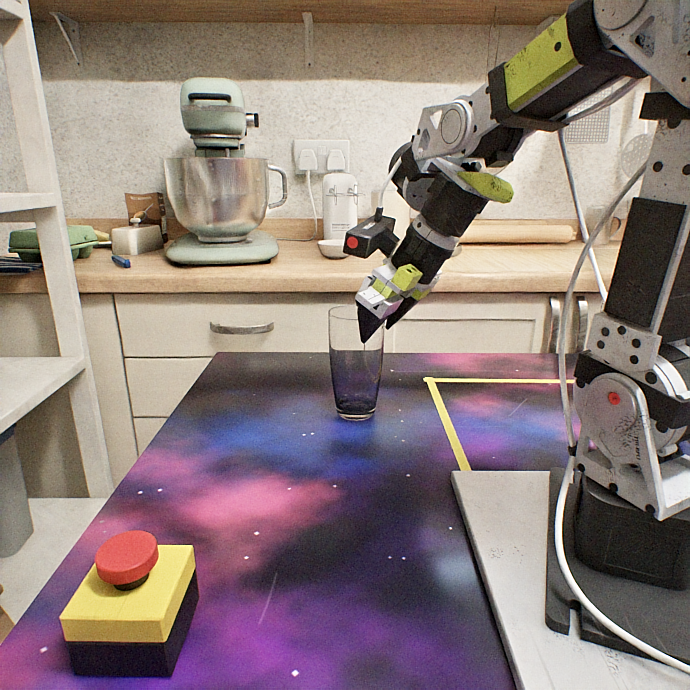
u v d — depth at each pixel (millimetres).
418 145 544
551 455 602
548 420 687
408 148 558
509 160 504
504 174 1368
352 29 1247
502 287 960
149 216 1274
